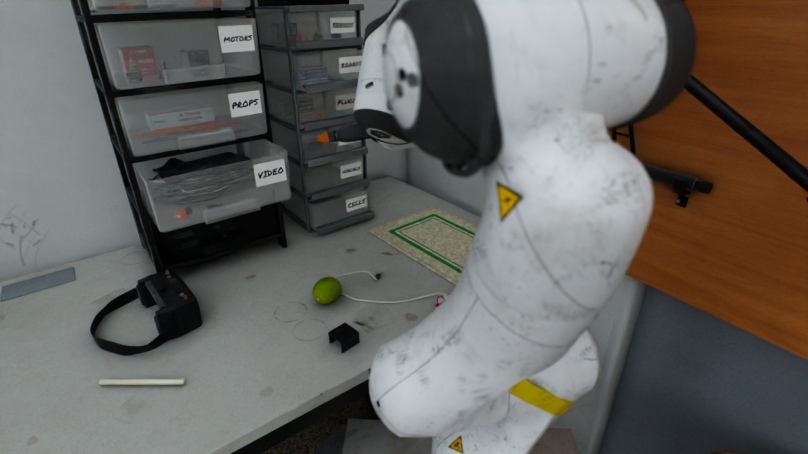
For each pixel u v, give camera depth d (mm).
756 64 733
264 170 960
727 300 867
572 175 263
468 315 367
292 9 1012
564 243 268
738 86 762
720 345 995
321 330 899
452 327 395
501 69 255
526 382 436
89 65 1013
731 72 765
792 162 611
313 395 749
